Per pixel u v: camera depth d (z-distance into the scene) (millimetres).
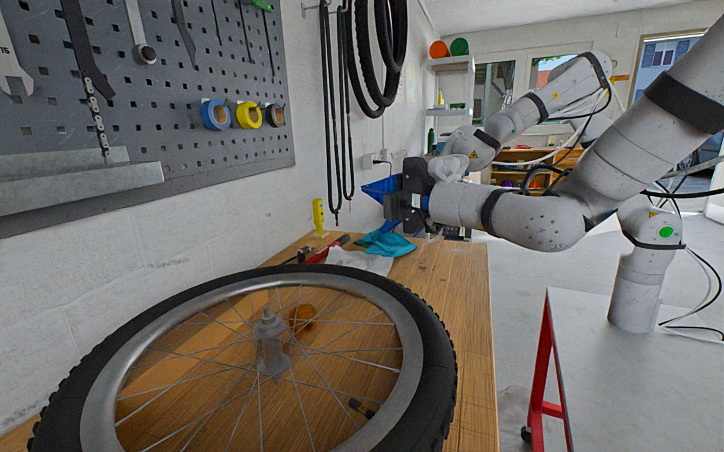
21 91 405
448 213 487
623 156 318
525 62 4016
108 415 343
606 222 3763
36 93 419
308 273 641
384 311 523
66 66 447
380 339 564
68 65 449
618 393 664
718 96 264
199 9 673
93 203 490
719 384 675
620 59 3620
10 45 373
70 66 451
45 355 463
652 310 824
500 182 4427
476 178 2582
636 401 644
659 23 3425
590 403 644
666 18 3395
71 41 431
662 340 811
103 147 470
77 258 494
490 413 413
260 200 905
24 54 405
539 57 3960
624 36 3545
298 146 1080
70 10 427
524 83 4092
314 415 422
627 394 661
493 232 440
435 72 3793
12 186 348
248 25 782
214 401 451
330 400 444
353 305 673
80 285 501
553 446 1249
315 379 482
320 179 1249
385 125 2051
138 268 586
